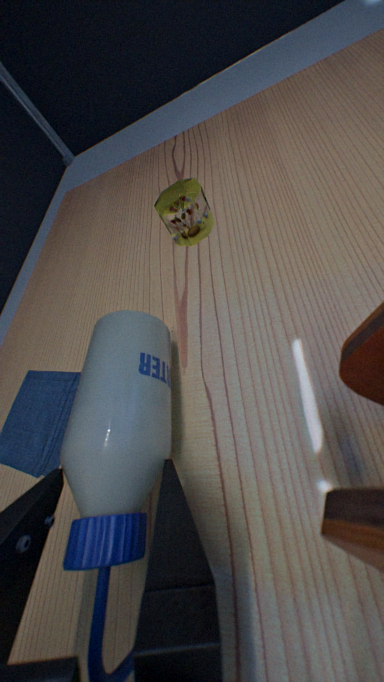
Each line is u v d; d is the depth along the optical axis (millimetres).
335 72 342
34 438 260
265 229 265
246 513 161
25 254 496
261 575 145
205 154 386
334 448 158
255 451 175
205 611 69
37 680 55
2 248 454
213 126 416
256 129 358
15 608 103
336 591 131
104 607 113
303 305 209
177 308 266
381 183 232
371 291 192
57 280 399
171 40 472
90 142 630
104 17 446
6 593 99
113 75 516
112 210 429
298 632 130
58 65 502
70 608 179
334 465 154
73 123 592
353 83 315
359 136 270
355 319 187
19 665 58
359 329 82
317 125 307
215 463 182
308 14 444
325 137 291
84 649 164
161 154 449
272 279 233
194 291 267
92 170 562
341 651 121
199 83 528
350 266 208
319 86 342
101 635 108
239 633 138
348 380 92
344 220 230
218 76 508
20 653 179
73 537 118
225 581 151
